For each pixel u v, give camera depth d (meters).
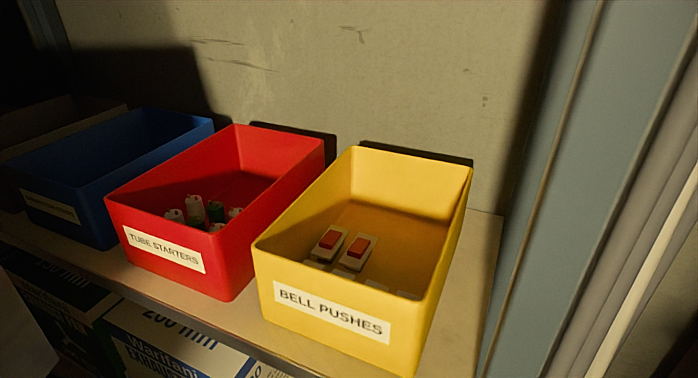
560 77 0.378
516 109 0.435
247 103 0.605
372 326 0.301
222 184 0.567
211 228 0.434
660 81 0.131
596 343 0.436
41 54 0.783
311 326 0.339
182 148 0.532
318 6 0.479
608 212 0.159
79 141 0.550
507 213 0.472
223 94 0.618
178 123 0.613
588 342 0.439
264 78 0.568
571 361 0.428
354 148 0.488
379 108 0.509
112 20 0.648
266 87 0.574
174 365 0.534
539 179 0.435
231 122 0.640
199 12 0.562
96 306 0.603
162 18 0.598
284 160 0.551
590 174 0.155
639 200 0.315
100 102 0.677
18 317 0.368
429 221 0.490
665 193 0.328
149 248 0.401
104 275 0.429
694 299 0.449
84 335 0.648
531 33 0.393
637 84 0.134
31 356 0.385
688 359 0.444
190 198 0.488
